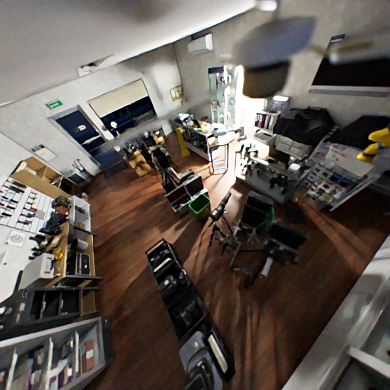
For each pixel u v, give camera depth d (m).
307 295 1.663
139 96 4.336
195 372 1.115
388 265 1.415
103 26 0.276
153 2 0.249
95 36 0.326
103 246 2.869
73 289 1.897
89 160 4.520
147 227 2.906
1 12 0.127
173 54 4.174
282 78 0.439
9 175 2.633
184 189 2.940
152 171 4.234
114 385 1.576
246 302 1.757
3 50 0.210
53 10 0.156
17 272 1.827
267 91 0.461
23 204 2.485
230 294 1.849
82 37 0.295
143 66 3.924
